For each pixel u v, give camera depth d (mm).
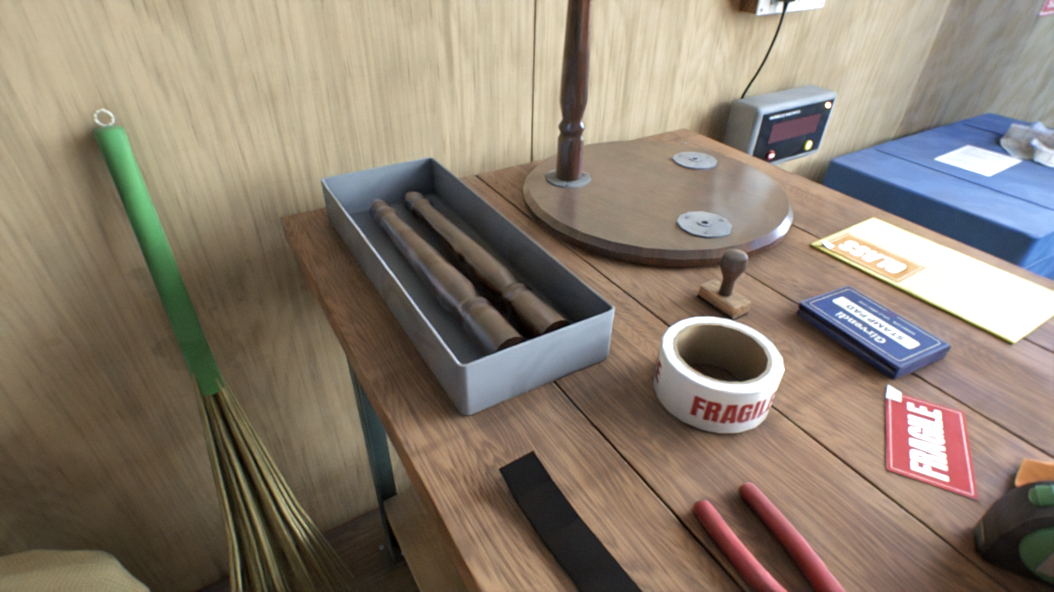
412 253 653
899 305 631
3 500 871
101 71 666
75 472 906
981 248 1212
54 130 672
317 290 658
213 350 916
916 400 512
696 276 675
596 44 982
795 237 752
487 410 499
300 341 990
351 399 1117
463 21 847
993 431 485
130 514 997
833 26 1266
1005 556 380
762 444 472
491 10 860
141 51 675
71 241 739
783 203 784
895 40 1406
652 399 512
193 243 816
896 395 514
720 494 432
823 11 1225
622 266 691
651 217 748
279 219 860
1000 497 433
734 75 1189
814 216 801
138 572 1072
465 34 858
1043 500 359
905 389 525
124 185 699
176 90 712
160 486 998
